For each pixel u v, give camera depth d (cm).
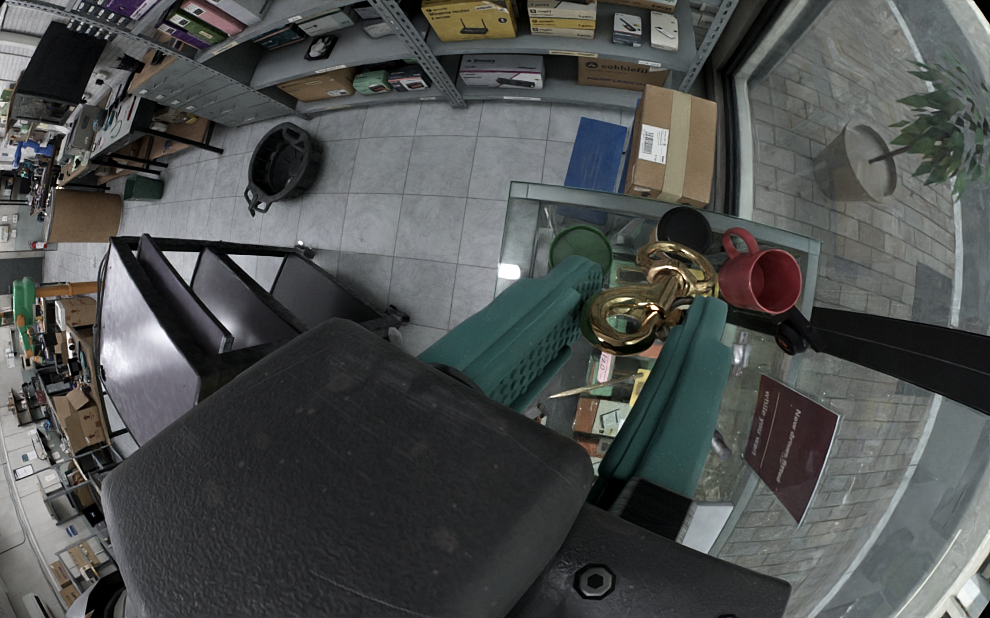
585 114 130.7
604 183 111.6
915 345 25.7
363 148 153.2
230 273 96.3
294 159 161.5
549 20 78.0
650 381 6.7
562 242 46.8
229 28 68.4
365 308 138.8
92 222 184.8
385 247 155.2
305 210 163.3
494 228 144.1
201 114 137.4
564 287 9.6
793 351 36.8
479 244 146.0
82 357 134.1
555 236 45.6
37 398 249.4
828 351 49.2
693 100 67.1
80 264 268.2
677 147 69.6
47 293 107.9
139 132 111.8
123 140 115.8
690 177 70.0
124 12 34.7
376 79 125.3
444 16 78.9
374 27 91.2
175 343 54.1
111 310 63.6
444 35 89.6
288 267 145.9
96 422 137.6
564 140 134.0
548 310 8.8
